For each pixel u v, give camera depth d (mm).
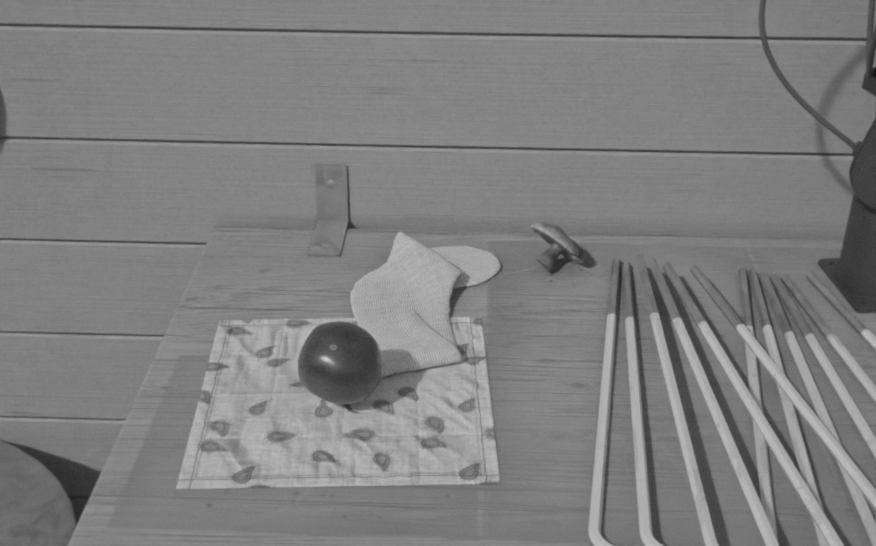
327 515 801
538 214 1167
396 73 1101
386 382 933
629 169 1139
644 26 1069
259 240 1142
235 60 1102
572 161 1137
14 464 1238
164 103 1126
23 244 1208
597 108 1110
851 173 993
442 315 1012
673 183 1144
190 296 1050
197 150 1148
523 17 1070
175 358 965
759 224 1162
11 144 1154
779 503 814
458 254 1111
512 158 1138
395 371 935
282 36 1088
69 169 1164
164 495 819
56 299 1239
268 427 882
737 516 802
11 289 1236
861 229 1024
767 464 839
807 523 797
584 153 1133
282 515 800
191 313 1025
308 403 908
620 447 866
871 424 892
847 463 811
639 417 876
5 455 1252
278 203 1173
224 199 1173
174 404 910
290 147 1143
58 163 1161
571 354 972
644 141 1124
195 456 853
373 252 1122
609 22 1069
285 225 1185
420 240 1143
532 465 848
